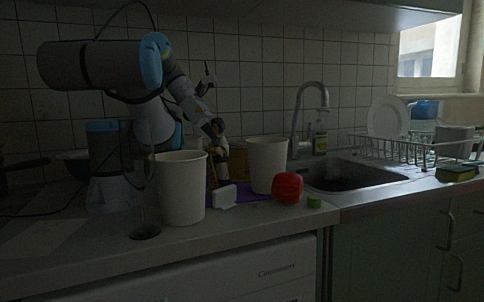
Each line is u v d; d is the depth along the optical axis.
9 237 0.518
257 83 1.122
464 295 0.905
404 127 1.209
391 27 1.208
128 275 0.484
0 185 0.722
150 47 0.423
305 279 0.610
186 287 0.505
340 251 0.661
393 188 0.751
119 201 0.623
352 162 1.084
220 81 1.064
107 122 0.606
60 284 0.423
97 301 0.450
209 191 0.711
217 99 1.071
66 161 0.788
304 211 0.598
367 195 0.703
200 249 0.501
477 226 0.867
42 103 0.864
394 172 0.911
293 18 1.037
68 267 0.423
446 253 0.828
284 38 1.134
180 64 0.999
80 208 0.653
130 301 0.470
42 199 0.725
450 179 0.803
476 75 1.681
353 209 0.627
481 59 1.649
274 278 0.577
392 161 1.068
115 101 0.940
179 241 0.485
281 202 0.655
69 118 0.898
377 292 0.737
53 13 0.837
